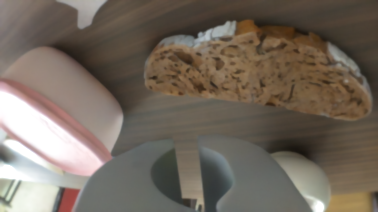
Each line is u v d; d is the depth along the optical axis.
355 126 0.216
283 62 0.168
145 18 0.181
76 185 0.611
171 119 0.272
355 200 0.655
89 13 0.176
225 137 0.128
